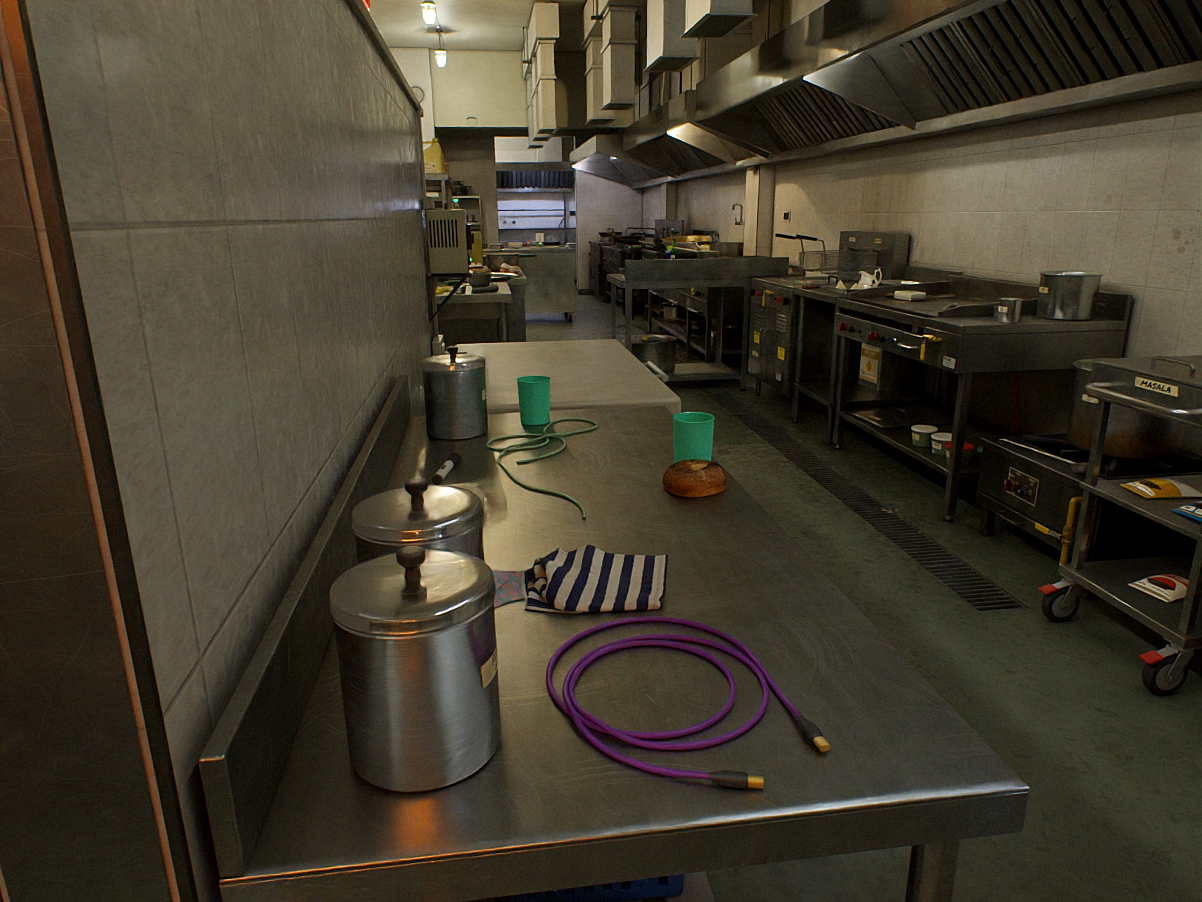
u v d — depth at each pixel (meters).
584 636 0.872
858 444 4.638
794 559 1.059
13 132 0.394
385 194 1.799
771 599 0.950
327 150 1.140
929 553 3.172
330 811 0.619
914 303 4.000
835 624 0.891
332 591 0.633
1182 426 2.792
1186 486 2.370
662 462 1.480
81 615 0.466
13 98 0.392
